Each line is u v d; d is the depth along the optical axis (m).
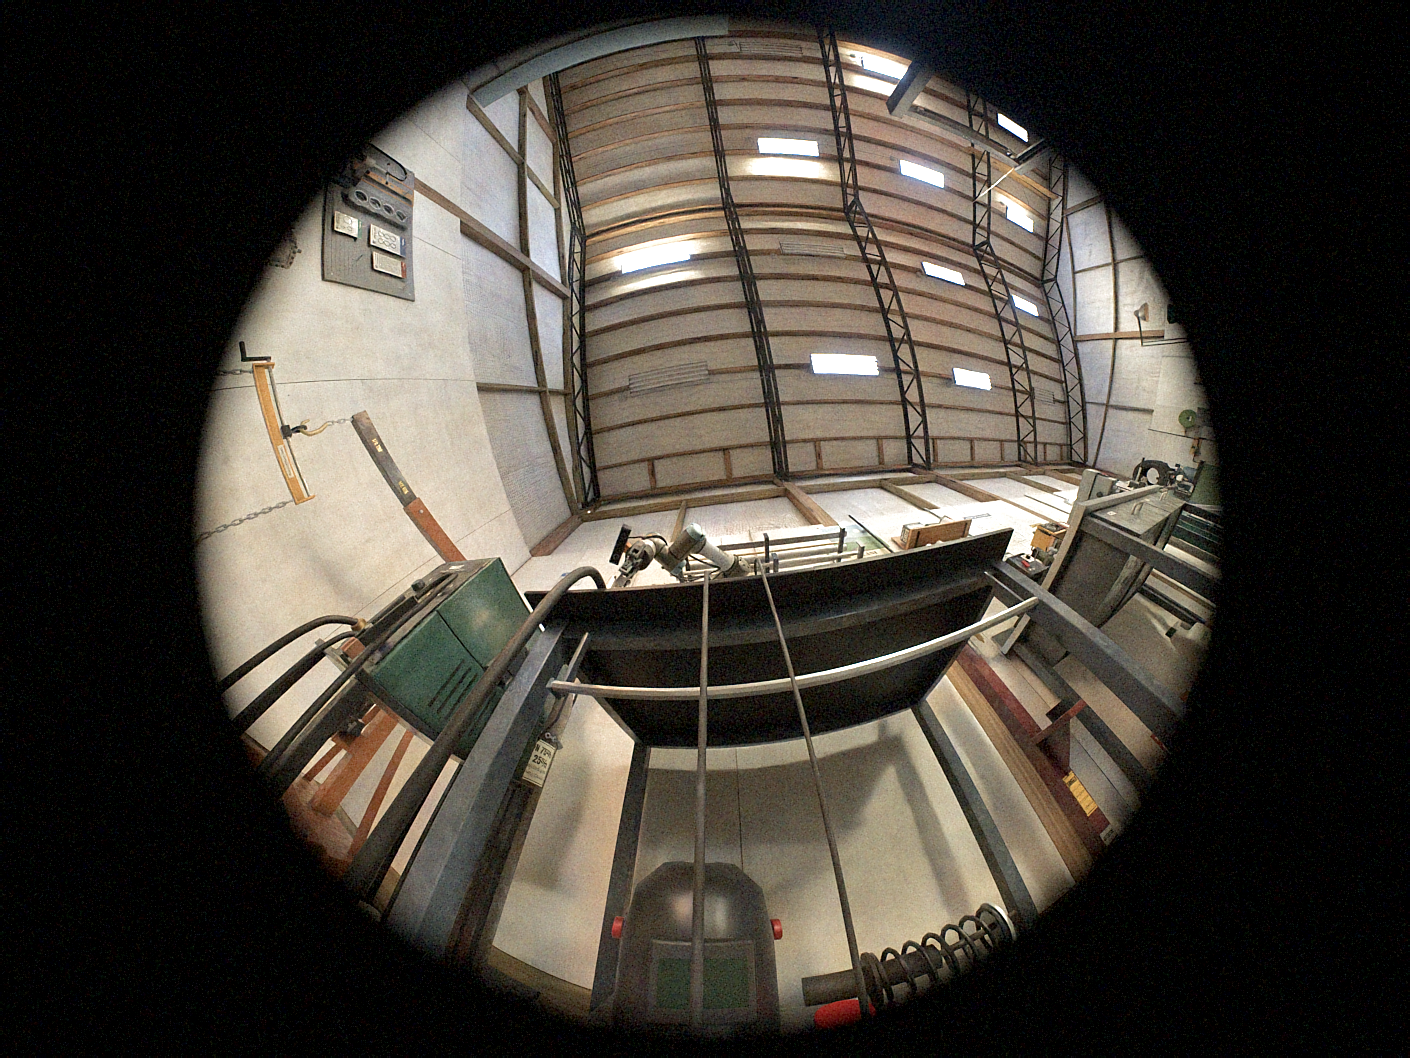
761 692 0.222
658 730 0.599
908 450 3.437
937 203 1.862
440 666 0.268
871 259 2.726
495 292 1.491
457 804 0.107
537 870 0.262
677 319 3.346
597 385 3.605
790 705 0.523
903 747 0.494
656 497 3.807
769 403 3.328
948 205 1.803
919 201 1.922
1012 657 0.566
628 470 3.872
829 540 1.727
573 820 0.416
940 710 0.545
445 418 1.209
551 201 1.770
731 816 0.442
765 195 2.488
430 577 0.401
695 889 0.056
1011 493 2.169
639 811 0.406
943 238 2.368
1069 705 0.192
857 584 0.356
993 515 1.574
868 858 0.263
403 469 0.919
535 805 0.354
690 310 3.232
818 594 0.363
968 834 0.205
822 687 0.489
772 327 3.312
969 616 0.380
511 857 0.213
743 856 0.338
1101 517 0.265
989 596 0.333
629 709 0.540
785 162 1.969
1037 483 2.135
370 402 0.648
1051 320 2.288
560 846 0.338
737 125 1.445
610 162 1.887
